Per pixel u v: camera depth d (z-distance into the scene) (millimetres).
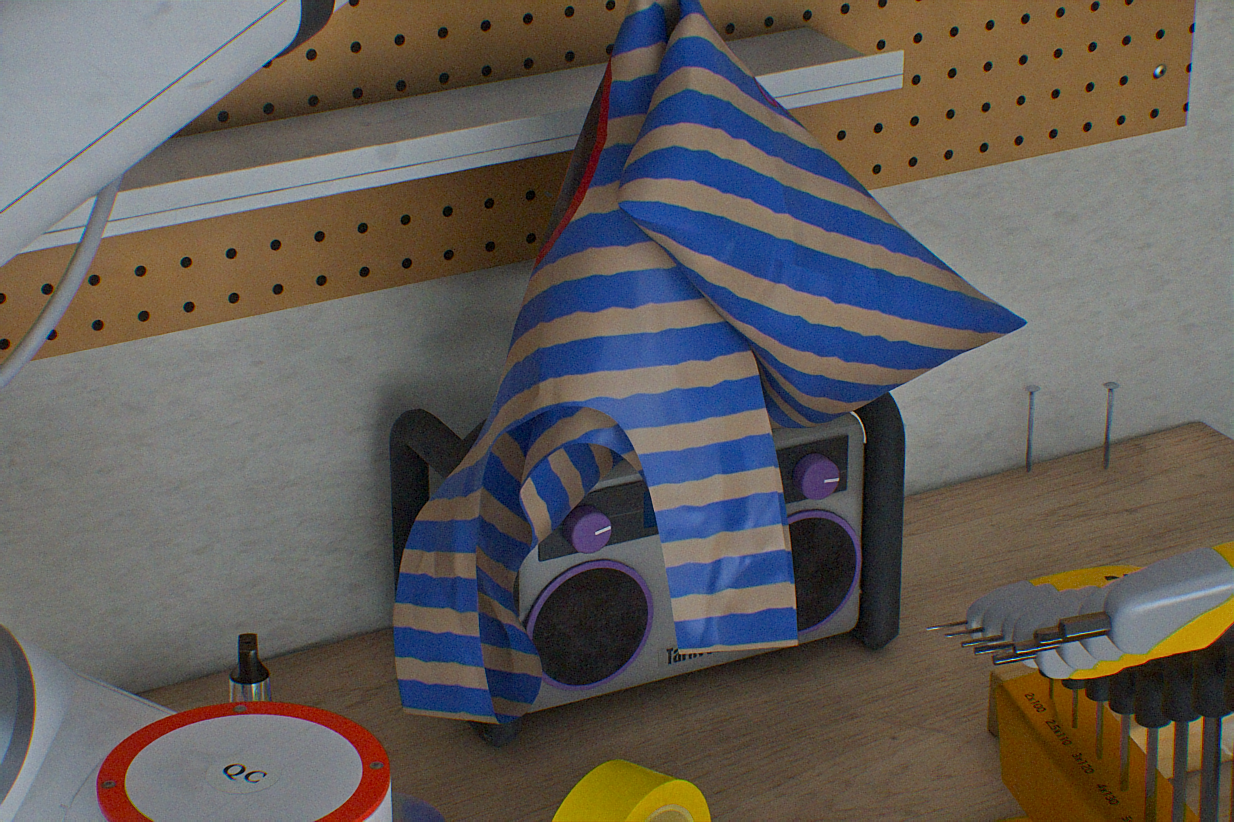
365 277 1704
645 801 1451
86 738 1279
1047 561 1895
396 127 1630
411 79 1672
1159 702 1428
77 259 1175
